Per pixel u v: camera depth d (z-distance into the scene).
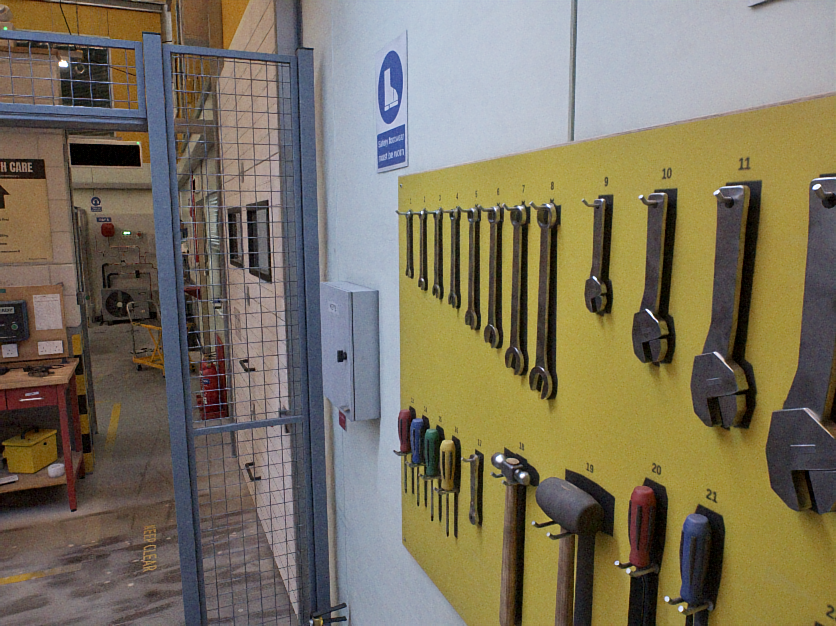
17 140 4.014
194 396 6.534
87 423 4.426
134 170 11.508
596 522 0.793
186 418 1.965
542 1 0.893
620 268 0.757
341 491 2.139
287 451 2.697
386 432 1.658
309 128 1.980
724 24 0.618
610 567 0.811
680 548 0.653
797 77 0.552
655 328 0.687
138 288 11.373
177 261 1.888
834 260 0.495
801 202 0.538
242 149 3.348
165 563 3.293
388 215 1.534
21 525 3.705
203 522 3.755
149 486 4.276
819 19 0.529
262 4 2.556
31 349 4.036
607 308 0.784
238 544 3.494
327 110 1.979
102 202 11.366
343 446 2.072
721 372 0.605
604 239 0.780
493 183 1.023
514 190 0.965
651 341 0.694
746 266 0.594
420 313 1.343
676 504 0.697
